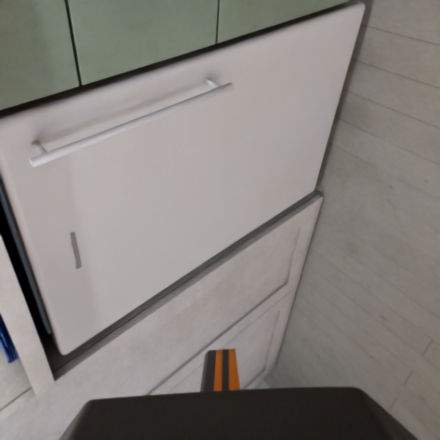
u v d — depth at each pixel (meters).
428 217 0.983
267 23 0.698
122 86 0.570
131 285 0.823
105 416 0.131
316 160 1.091
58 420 0.881
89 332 0.810
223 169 0.831
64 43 0.486
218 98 0.711
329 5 0.786
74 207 0.622
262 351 1.615
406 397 1.277
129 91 0.580
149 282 0.861
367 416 0.119
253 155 0.878
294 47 0.779
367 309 1.255
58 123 0.532
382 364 1.297
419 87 0.888
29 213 0.574
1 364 0.816
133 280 0.819
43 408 0.808
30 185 0.552
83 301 0.749
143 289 0.859
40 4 0.447
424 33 0.843
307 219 1.217
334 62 0.900
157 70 0.603
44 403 0.802
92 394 0.922
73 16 0.477
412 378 1.226
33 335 0.668
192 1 0.575
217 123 0.744
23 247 0.633
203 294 1.018
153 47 0.570
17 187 0.541
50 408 0.839
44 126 0.521
